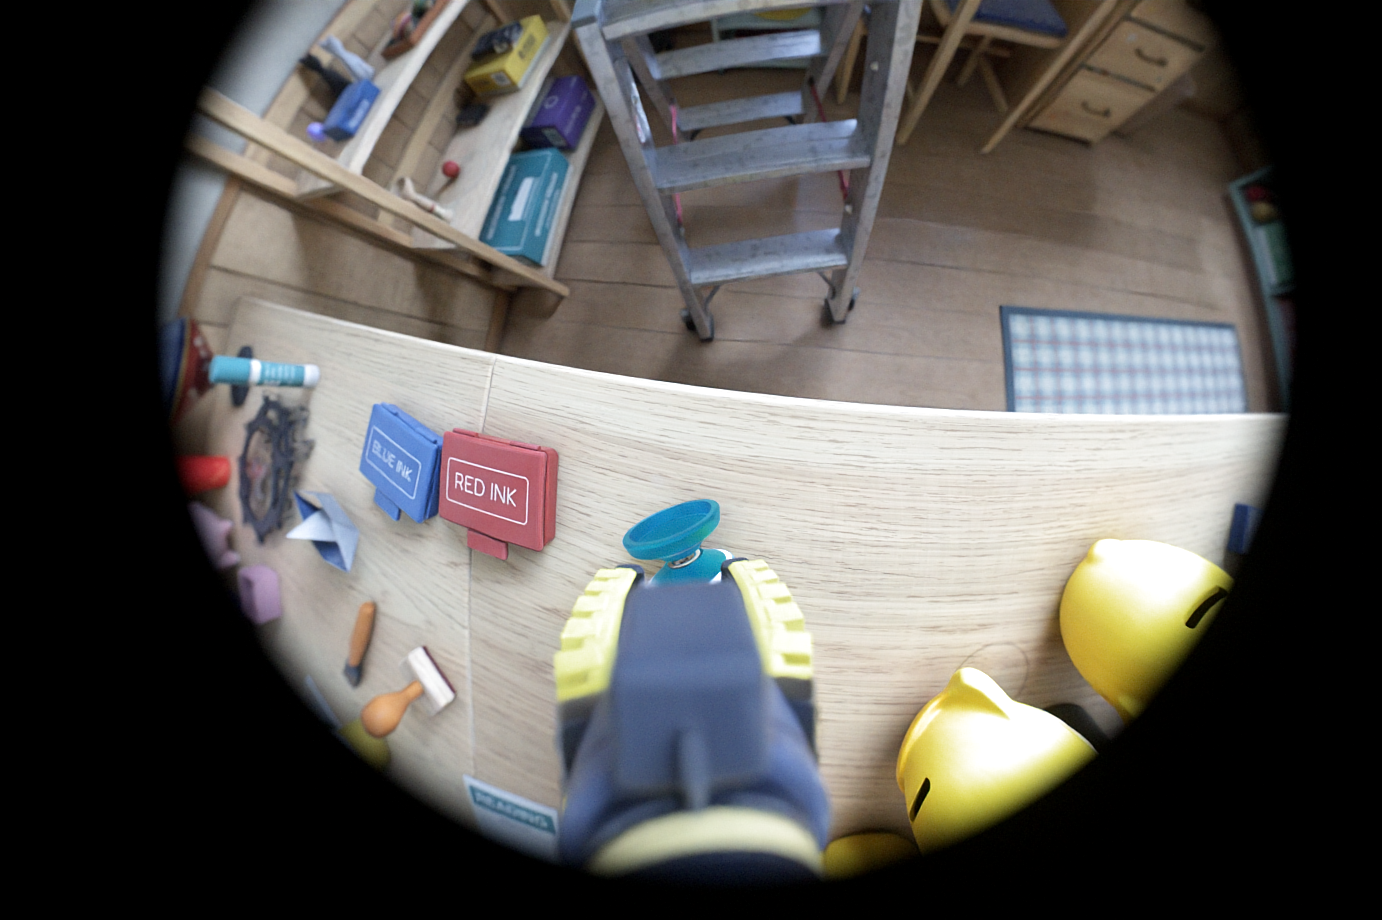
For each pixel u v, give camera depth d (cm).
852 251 63.6
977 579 14.9
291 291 42.1
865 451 17.7
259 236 35.3
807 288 96.7
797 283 97.5
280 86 33.0
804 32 54.8
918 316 90.6
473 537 17.3
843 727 13.5
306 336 26.6
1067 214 90.9
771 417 18.9
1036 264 88.8
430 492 18.9
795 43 54.2
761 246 70.6
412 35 41.1
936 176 100.2
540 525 17.1
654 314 100.8
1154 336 76.0
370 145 38.8
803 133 48.6
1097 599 10.7
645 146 45.2
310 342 26.2
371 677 16.6
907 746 10.7
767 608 8.7
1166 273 80.0
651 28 30.6
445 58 66.5
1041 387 79.9
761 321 96.2
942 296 90.9
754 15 99.8
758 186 106.9
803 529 17.1
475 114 72.2
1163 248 82.1
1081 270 85.9
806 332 93.8
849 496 17.2
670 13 29.4
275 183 35.4
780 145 48.7
